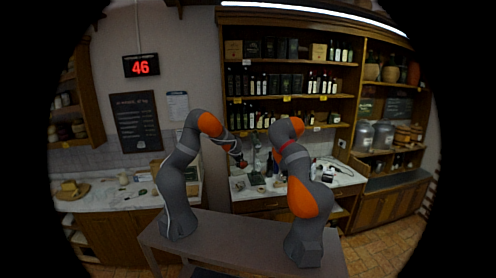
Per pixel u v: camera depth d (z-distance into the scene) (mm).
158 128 1749
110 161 1794
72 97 1482
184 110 1739
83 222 1367
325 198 778
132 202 1433
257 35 1594
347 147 1928
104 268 1654
